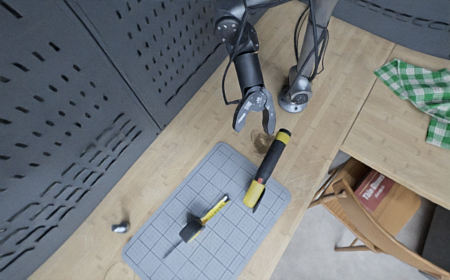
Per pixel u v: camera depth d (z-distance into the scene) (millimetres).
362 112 839
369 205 1132
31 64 368
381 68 909
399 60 903
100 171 638
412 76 892
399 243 775
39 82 388
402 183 766
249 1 479
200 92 869
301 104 828
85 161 568
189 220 697
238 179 743
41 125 427
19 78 367
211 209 699
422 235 1570
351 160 1287
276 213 705
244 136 803
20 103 385
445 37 873
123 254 663
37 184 491
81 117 490
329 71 906
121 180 745
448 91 840
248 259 659
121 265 655
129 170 757
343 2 945
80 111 480
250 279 643
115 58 483
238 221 696
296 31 973
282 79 892
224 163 763
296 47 941
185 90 791
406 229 1580
